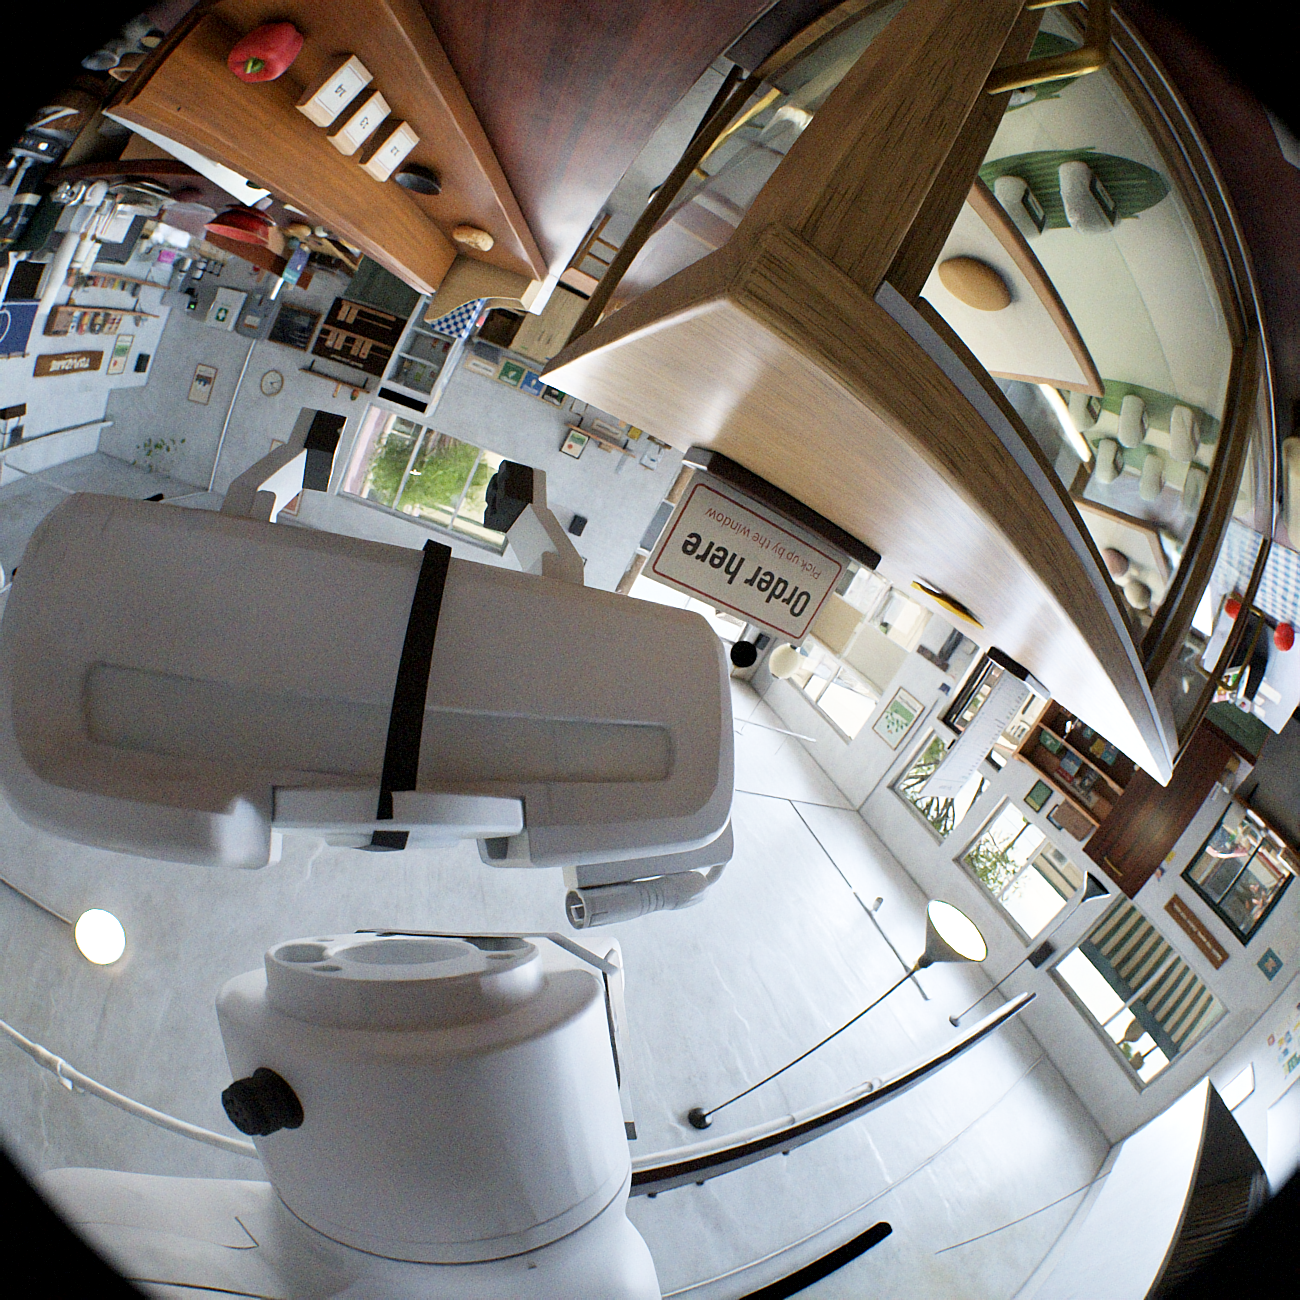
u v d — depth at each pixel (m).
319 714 0.087
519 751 0.112
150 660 0.064
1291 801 1.482
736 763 5.170
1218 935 1.705
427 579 0.106
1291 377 0.159
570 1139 0.060
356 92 0.250
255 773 0.073
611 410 0.428
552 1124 0.059
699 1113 1.624
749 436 0.215
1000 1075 2.253
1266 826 1.555
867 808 5.387
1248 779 1.927
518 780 0.109
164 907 1.200
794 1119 1.452
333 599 0.093
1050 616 0.169
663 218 0.367
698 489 0.386
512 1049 0.061
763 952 2.829
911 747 5.145
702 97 1.069
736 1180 1.340
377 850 0.095
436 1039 0.059
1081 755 3.206
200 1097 0.707
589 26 0.197
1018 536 0.125
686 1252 0.954
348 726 0.090
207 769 0.066
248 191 0.573
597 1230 0.051
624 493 6.050
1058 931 3.030
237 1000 0.058
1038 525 0.126
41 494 2.158
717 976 2.503
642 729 0.136
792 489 0.326
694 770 0.138
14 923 0.529
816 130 0.083
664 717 0.138
